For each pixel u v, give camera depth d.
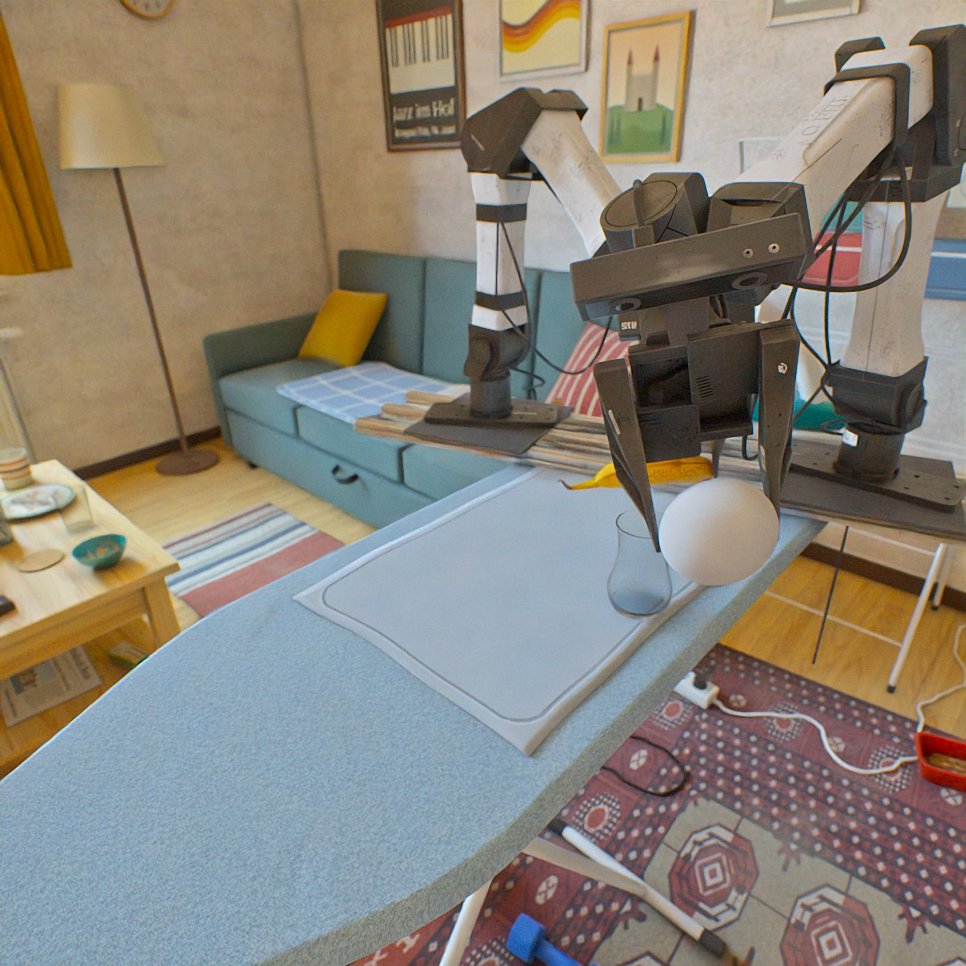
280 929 0.375
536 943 1.146
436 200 2.919
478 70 2.539
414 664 0.566
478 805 0.443
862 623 1.957
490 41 2.460
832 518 0.755
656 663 0.560
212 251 3.160
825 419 0.953
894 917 1.207
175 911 0.386
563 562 0.700
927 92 0.530
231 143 3.081
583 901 1.251
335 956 0.371
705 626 0.602
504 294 0.888
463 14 2.501
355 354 2.945
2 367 2.630
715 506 0.372
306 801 0.449
